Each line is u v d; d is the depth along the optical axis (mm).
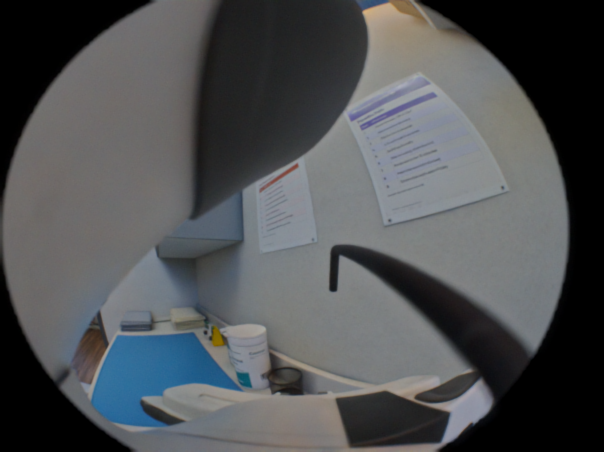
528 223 63
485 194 128
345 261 319
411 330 199
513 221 89
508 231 97
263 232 538
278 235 479
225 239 593
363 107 284
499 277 103
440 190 188
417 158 214
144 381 237
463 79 87
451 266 171
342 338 297
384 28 150
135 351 401
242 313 629
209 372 393
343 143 333
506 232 100
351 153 318
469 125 124
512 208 90
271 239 503
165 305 1059
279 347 443
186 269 1253
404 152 231
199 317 902
